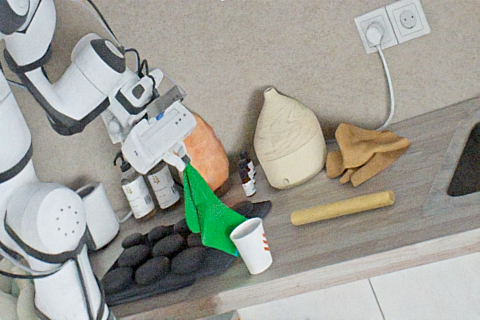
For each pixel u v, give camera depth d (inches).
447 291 84.52
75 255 73.86
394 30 102.56
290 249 91.94
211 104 113.46
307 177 102.74
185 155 92.84
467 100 101.69
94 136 120.72
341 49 105.70
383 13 102.44
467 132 95.27
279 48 108.30
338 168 99.67
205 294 92.23
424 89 103.62
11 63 84.48
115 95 92.19
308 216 93.93
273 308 91.50
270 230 97.27
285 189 103.85
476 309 84.02
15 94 123.22
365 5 103.30
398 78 104.31
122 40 115.31
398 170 95.42
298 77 108.48
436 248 81.88
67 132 89.61
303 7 105.88
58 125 89.40
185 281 96.02
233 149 114.13
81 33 117.08
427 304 85.58
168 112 94.53
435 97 103.44
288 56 108.19
